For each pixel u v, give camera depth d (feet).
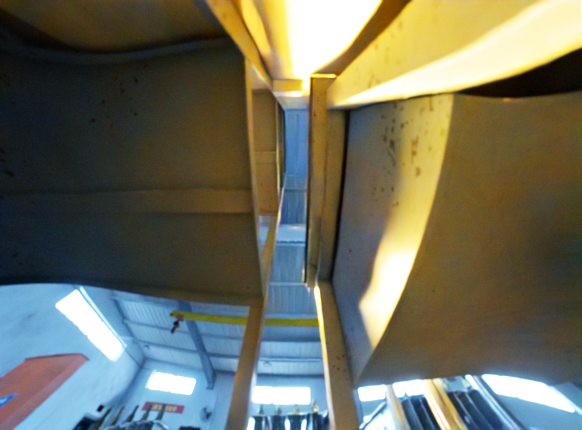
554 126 0.435
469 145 0.466
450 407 1.244
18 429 15.824
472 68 0.261
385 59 0.456
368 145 1.070
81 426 19.635
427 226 0.581
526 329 0.873
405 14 0.336
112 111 0.889
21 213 1.184
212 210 1.096
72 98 0.854
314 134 1.608
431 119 0.517
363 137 1.145
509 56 0.227
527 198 0.529
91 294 19.893
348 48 0.884
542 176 0.495
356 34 0.712
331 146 1.523
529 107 0.415
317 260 2.167
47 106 0.873
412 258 0.646
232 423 0.712
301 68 1.315
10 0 0.561
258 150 2.481
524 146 0.457
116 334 23.022
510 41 0.197
